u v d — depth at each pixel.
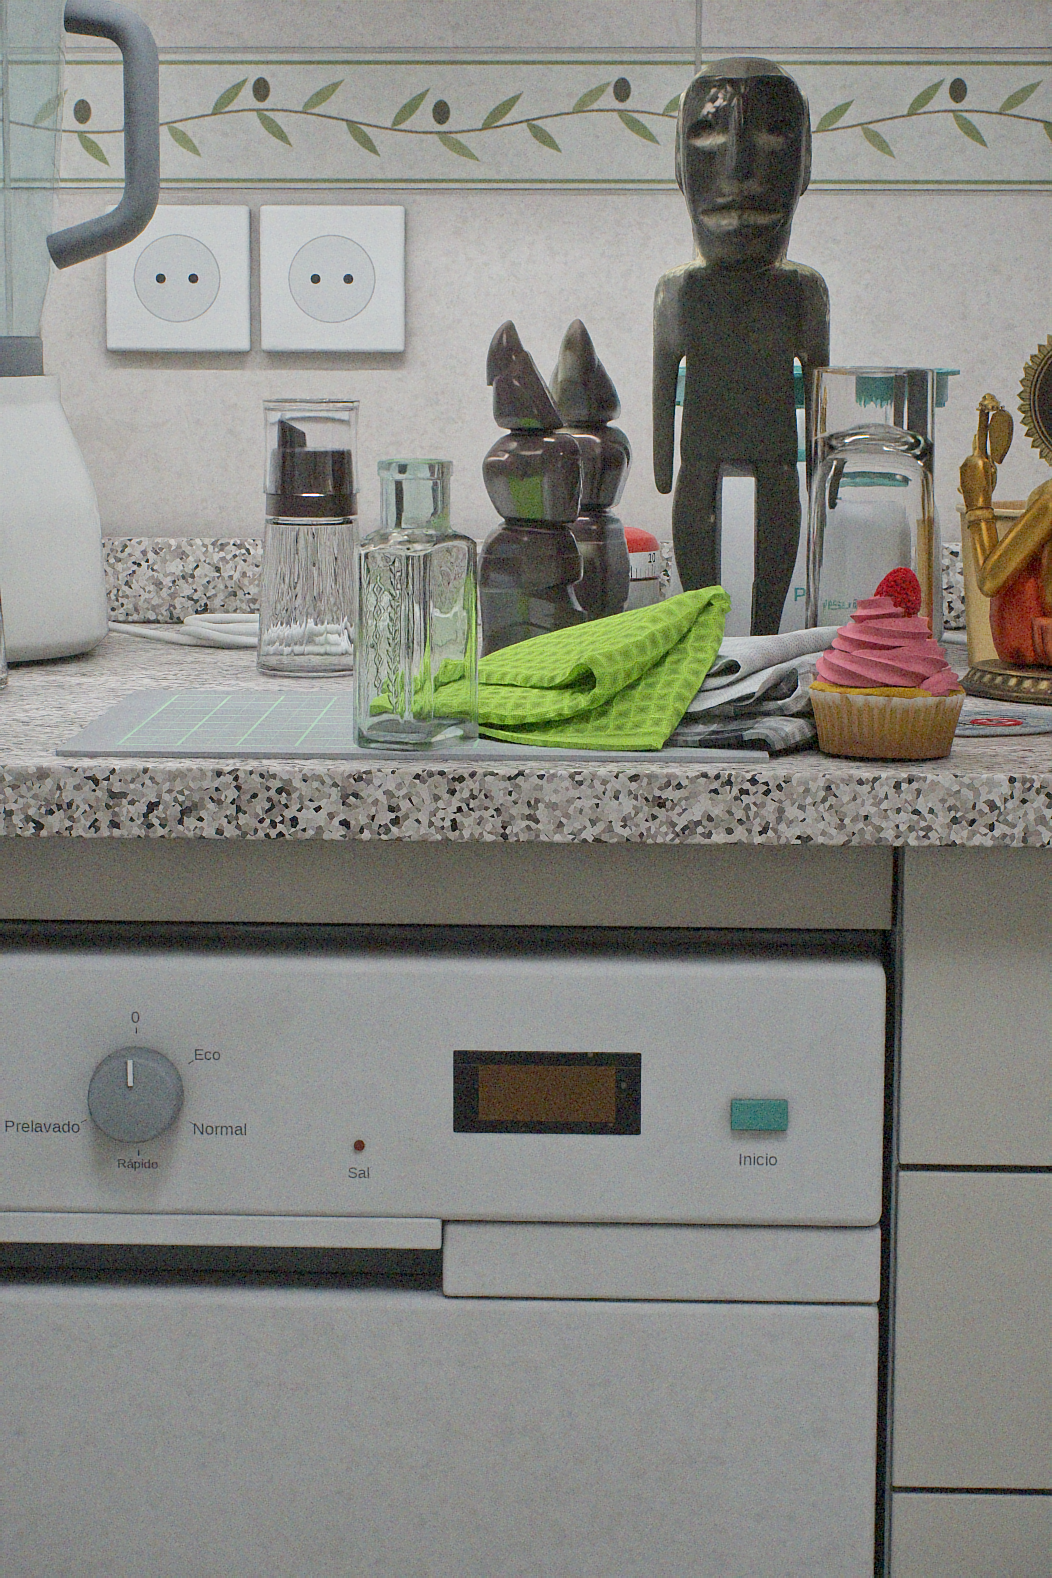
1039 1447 1.496
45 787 1.432
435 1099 1.474
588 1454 1.498
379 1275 1.523
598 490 1.782
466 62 1.988
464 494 2.024
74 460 1.820
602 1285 1.486
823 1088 1.465
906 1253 1.486
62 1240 1.490
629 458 1.792
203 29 1.992
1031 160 1.982
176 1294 1.498
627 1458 1.497
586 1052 1.467
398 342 2.004
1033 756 1.471
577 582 1.785
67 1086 1.480
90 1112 1.463
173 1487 1.508
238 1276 1.521
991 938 1.464
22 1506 1.513
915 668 1.443
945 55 1.975
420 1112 1.475
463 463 2.022
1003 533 1.762
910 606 1.455
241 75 1.995
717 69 1.677
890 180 1.987
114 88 1.999
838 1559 1.500
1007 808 1.415
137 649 1.885
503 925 1.527
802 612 1.785
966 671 1.792
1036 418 1.657
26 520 1.777
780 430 1.700
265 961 1.471
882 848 1.470
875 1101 1.466
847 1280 1.481
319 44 1.990
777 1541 1.500
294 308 2.004
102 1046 1.477
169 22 1.992
